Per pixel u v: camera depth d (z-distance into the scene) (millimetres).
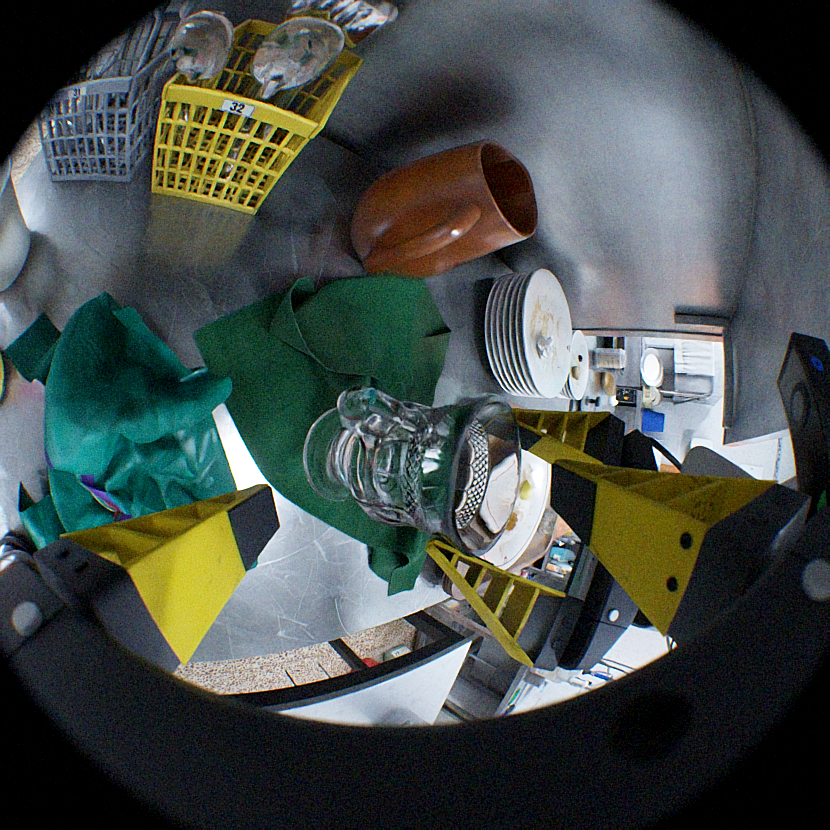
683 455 2575
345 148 266
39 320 85
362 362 292
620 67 76
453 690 1624
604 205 276
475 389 460
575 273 470
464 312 426
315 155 237
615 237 330
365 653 1502
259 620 251
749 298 236
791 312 109
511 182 227
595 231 336
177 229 168
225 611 225
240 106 84
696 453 138
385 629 1600
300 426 276
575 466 83
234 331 224
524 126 197
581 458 141
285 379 262
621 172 209
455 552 115
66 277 100
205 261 194
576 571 126
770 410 185
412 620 651
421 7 66
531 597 107
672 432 2714
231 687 890
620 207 266
